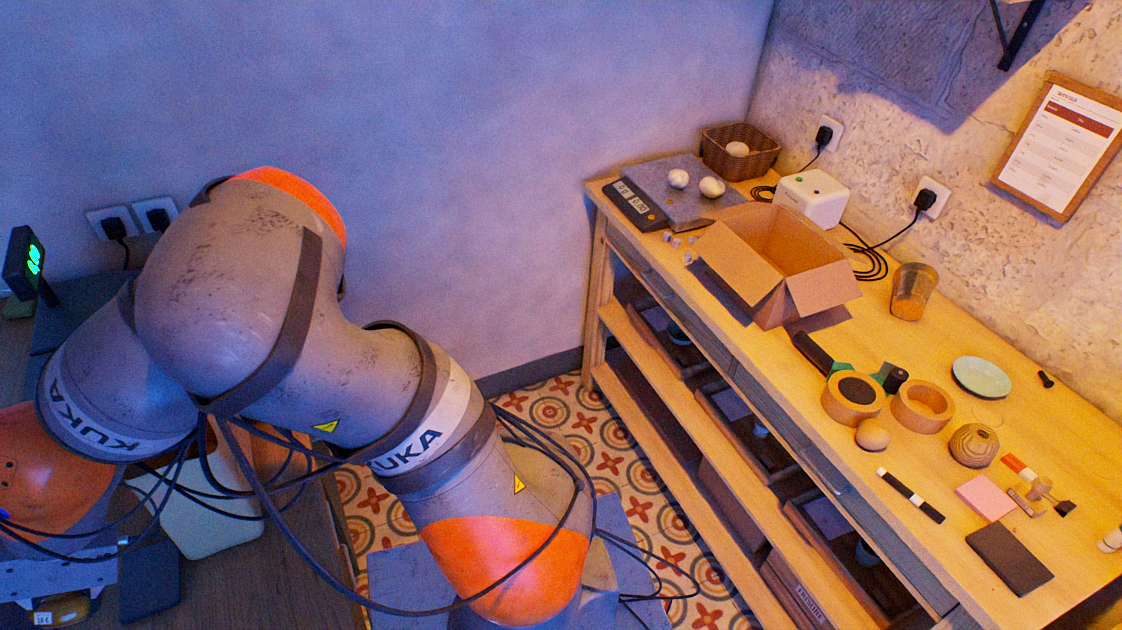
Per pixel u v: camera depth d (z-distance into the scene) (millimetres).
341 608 958
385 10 1383
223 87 1342
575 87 1717
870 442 1206
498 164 1768
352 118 1504
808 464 1317
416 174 1675
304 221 504
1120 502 1174
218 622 936
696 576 1966
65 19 1157
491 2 1472
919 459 1225
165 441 591
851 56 1645
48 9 1137
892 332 1484
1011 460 1218
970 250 1498
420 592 1050
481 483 624
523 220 1939
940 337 1479
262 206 484
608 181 1921
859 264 1671
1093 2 1156
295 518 1061
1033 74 1274
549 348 2402
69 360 542
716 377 1966
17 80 1183
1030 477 1192
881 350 1439
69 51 1189
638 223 1730
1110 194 1215
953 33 1396
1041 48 1249
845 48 1655
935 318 1527
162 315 431
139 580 958
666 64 1800
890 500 1157
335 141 1523
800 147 1893
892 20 1515
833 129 1747
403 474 604
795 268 1580
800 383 1356
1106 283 1263
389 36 1421
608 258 2038
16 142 1245
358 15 1366
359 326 1924
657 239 1714
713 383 1884
